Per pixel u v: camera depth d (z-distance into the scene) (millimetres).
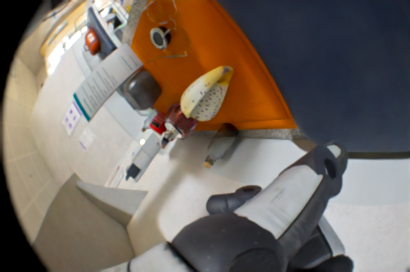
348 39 58
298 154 234
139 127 1882
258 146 309
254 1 78
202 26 165
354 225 93
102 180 1436
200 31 174
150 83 336
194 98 211
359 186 124
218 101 228
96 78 234
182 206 309
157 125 483
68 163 1002
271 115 240
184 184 368
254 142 326
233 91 244
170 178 433
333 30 62
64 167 920
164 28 188
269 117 246
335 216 124
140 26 207
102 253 123
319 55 87
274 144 285
